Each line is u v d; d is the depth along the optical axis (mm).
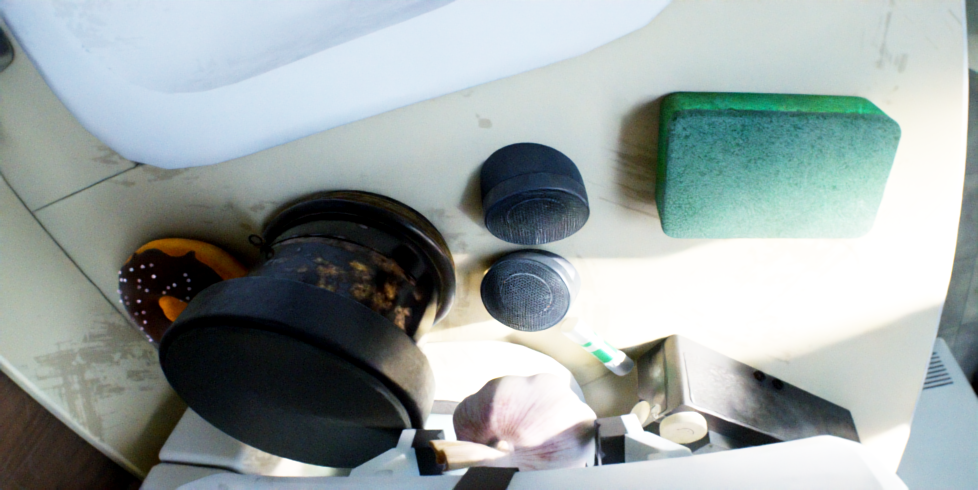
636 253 285
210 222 314
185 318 194
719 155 209
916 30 188
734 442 285
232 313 188
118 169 299
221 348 195
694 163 213
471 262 304
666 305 304
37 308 324
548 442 194
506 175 244
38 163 306
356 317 201
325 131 264
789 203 217
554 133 249
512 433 197
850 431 323
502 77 232
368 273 236
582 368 348
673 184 221
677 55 217
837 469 127
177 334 199
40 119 283
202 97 255
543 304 277
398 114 254
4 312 300
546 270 276
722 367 311
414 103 248
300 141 270
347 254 239
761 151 205
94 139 287
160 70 271
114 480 356
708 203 224
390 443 219
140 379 389
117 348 377
